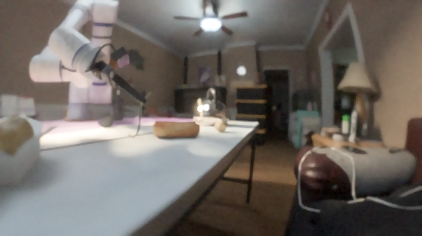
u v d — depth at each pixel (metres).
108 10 0.656
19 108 0.962
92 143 0.313
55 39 0.279
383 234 0.108
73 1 1.579
